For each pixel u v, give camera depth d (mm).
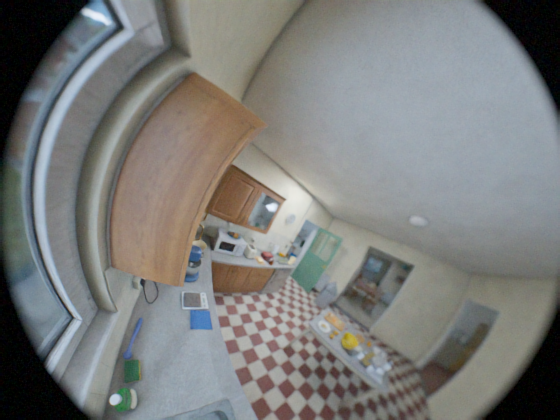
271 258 1951
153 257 189
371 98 302
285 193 2278
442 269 833
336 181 1471
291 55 231
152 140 127
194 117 177
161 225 202
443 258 856
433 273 982
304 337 1134
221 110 213
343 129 632
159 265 203
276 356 676
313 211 3030
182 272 264
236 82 353
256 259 1772
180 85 103
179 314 326
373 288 3152
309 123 744
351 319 1862
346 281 2591
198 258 705
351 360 374
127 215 121
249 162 1652
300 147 1154
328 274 3081
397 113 276
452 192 278
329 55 182
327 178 1539
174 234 234
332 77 298
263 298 1843
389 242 2207
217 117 216
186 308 393
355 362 341
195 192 253
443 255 809
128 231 125
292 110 673
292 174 2123
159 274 202
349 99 384
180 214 238
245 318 1171
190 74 99
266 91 544
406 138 356
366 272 7572
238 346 657
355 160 872
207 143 231
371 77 197
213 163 262
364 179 1041
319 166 1348
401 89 157
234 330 872
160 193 186
